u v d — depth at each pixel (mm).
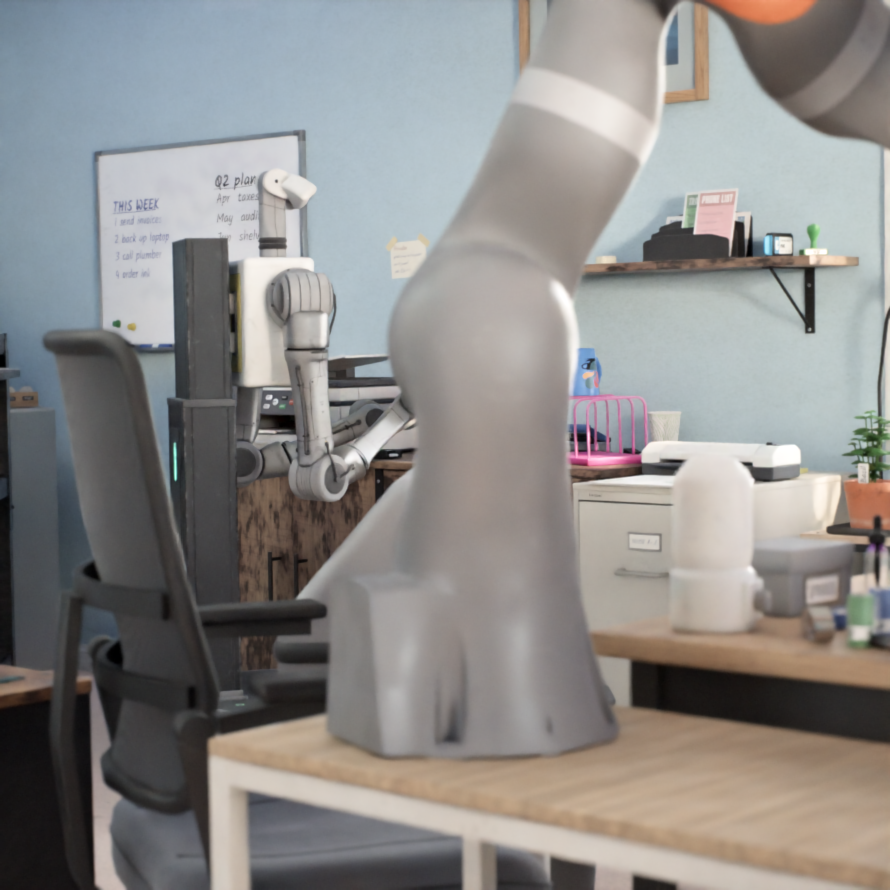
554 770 1720
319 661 2815
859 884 1403
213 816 1879
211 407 4415
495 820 1637
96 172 6267
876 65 1893
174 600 2147
